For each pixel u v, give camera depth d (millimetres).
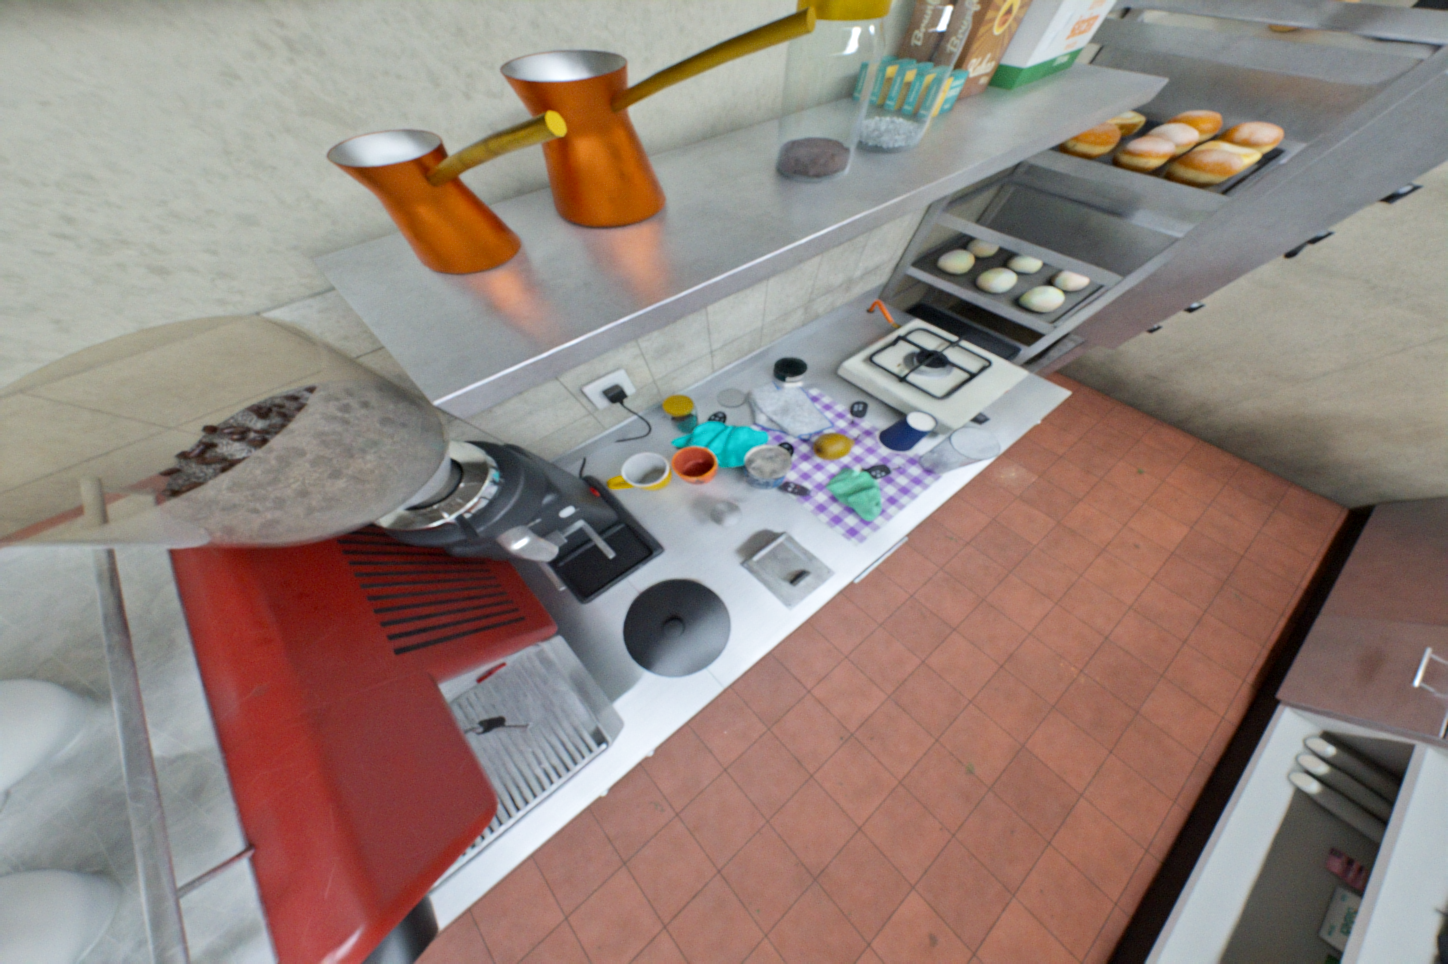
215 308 268
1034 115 398
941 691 1238
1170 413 1757
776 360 870
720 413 814
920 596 1397
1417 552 1238
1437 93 560
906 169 334
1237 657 1279
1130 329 1047
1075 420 1816
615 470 754
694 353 702
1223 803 1051
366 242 281
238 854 179
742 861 1035
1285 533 1507
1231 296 1336
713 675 564
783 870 1025
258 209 242
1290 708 1113
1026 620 1349
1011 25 378
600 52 232
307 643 257
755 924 974
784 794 1107
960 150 354
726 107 368
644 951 952
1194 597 1383
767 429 802
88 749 204
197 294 257
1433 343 1120
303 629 263
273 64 203
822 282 776
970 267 947
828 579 634
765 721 1201
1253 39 434
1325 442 1455
